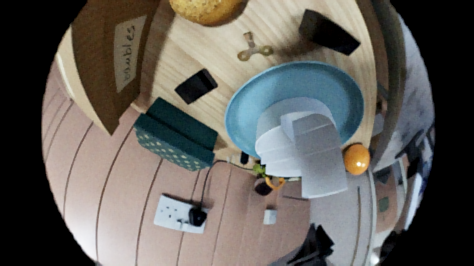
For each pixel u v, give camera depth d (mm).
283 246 437
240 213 373
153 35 100
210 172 367
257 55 120
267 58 120
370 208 380
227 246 273
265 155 208
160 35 102
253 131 228
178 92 167
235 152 331
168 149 187
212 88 168
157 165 259
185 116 221
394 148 133
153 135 163
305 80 125
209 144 233
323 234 158
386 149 148
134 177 201
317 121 148
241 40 108
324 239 145
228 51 121
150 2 50
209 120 234
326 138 142
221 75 150
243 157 262
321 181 128
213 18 75
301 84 131
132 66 114
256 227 390
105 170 146
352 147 197
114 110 118
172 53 126
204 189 305
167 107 201
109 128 119
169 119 196
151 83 172
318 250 108
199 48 120
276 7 70
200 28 99
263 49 110
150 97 203
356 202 535
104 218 87
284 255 407
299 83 130
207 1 54
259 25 90
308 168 154
